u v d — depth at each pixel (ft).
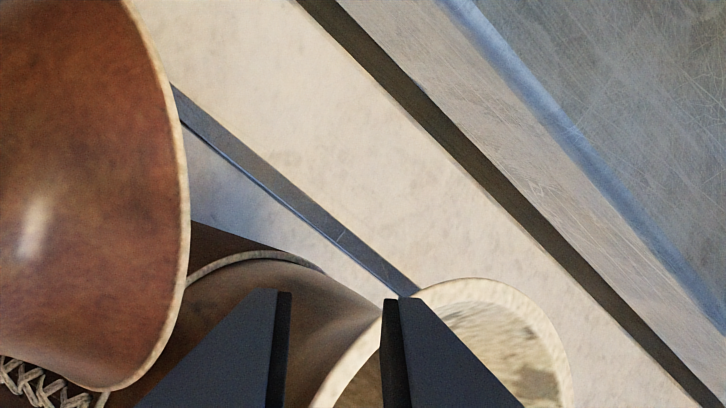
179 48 1.107
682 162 1.394
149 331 0.776
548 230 1.786
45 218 0.722
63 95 0.730
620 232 1.405
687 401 1.939
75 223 0.729
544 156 1.296
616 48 1.256
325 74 1.243
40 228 0.722
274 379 0.445
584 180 1.304
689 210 1.426
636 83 1.295
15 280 0.727
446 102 1.290
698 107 1.398
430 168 1.386
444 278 1.440
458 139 1.607
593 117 1.248
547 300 1.602
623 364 1.773
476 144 1.367
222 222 1.181
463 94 1.245
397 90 1.547
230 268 0.926
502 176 1.659
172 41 1.100
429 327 0.491
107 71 0.738
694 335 1.653
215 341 0.456
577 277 1.944
